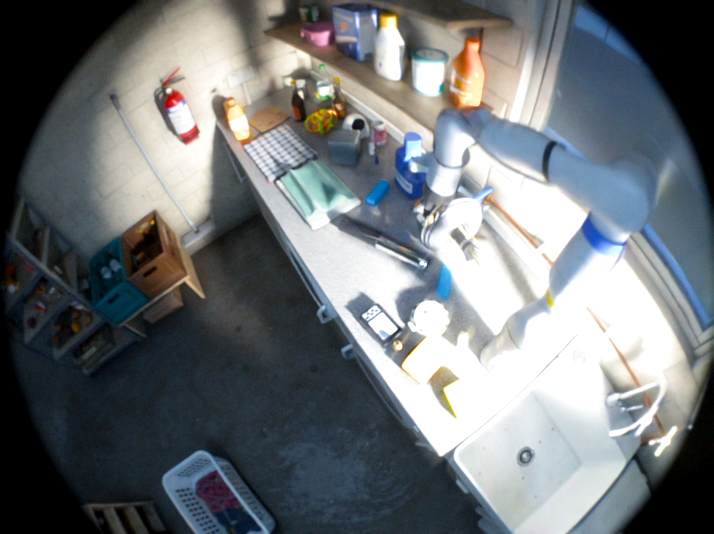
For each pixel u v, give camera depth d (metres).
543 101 0.675
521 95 0.706
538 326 0.620
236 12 1.090
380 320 0.972
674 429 0.570
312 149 1.336
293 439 1.663
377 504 1.472
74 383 1.806
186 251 2.195
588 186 0.321
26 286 0.978
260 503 1.484
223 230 2.283
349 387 1.785
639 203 0.260
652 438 0.648
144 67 1.035
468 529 1.348
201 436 1.669
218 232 2.266
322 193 1.203
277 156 1.345
